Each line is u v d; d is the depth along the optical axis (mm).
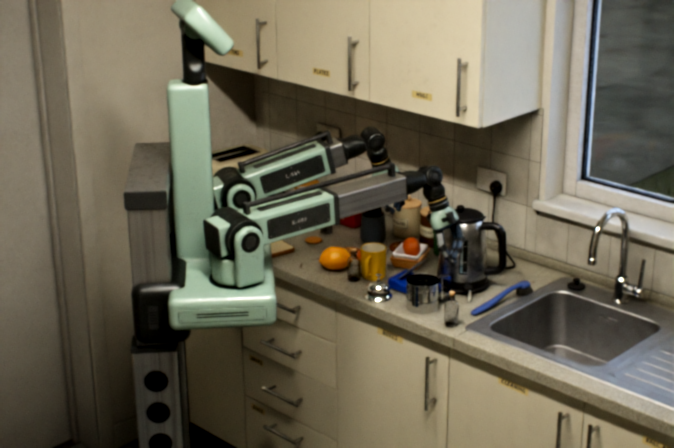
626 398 2993
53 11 3876
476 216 3547
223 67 4423
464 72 3417
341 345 3697
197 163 3211
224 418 4253
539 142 3675
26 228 4158
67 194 4114
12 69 3966
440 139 3956
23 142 4065
